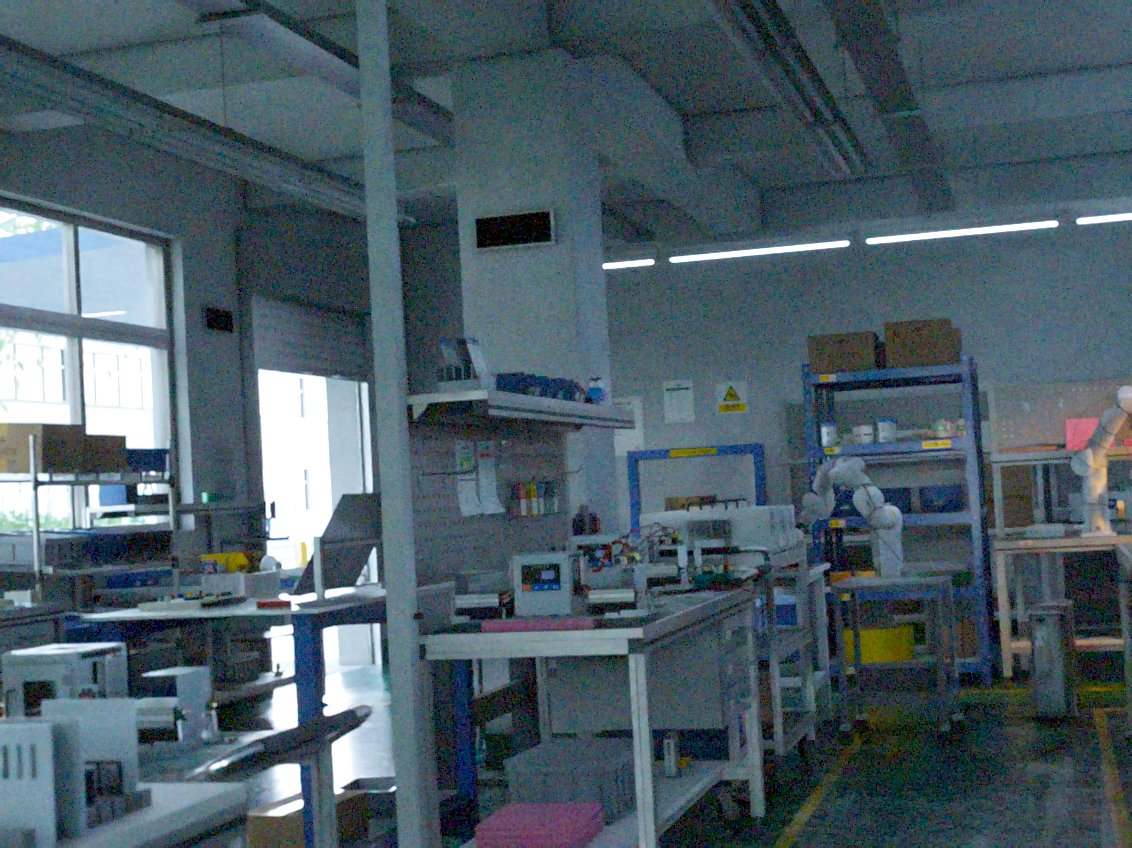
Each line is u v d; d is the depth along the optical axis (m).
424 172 10.237
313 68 6.932
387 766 7.251
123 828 1.781
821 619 7.849
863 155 7.831
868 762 6.668
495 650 4.132
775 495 12.231
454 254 12.990
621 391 12.581
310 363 11.160
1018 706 8.014
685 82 8.968
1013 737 7.090
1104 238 11.637
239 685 9.068
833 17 6.603
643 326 12.548
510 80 7.060
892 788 6.081
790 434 12.163
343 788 5.070
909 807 5.715
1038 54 8.789
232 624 9.287
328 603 4.385
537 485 5.246
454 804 5.197
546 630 4.104
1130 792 5.762
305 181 7.640
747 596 5.386
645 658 4.021
